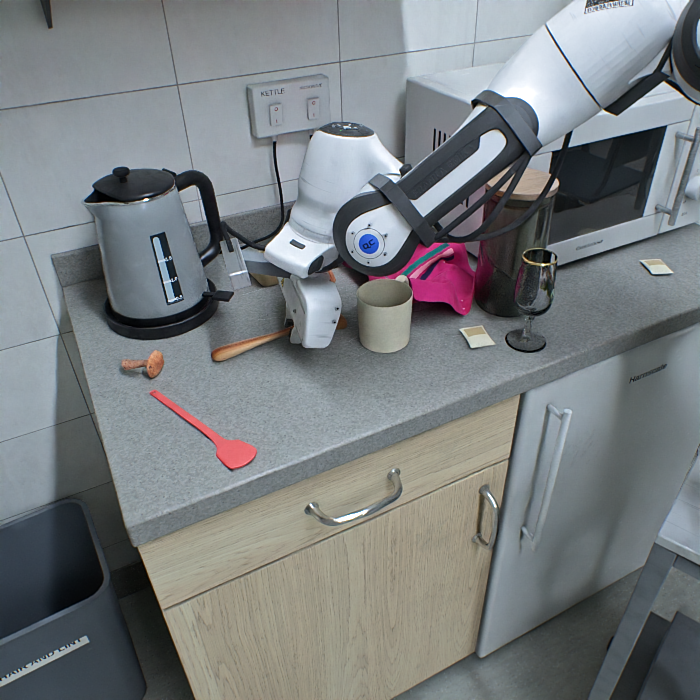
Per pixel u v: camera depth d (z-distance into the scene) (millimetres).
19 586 1331
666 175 1085
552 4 1270
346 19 1094
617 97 653
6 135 948
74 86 956
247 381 868
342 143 741
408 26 1153
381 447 802
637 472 1259
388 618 1098
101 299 1058
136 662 1331
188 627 846
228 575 827
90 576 1420
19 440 1230
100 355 927
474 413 893
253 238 1217
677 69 570
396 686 1268
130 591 1597
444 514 1001
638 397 1093
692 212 1178
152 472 734
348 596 997
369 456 833
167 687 1413
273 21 1040
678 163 1087
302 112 1110
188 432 788
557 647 1463
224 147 1113
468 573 1151
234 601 863
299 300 867
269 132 1101
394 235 689
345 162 751
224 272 1122
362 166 763
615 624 1504
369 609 1050
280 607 924
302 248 798
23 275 1068
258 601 890
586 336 932
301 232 810
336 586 965
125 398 845
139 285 915
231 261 821
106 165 1037
